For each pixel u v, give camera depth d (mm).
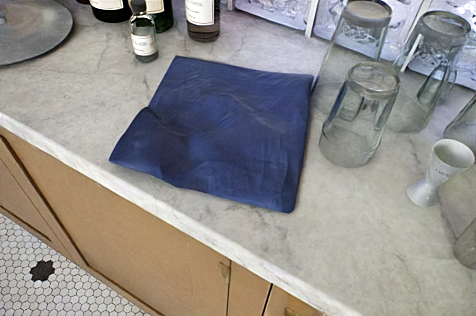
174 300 882
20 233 1431
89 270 1186
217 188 438
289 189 441
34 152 644
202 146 479
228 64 598
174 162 456
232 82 572
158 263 737
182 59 602
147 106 527
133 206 566
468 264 390
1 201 1224
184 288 762
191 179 450
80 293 1296
